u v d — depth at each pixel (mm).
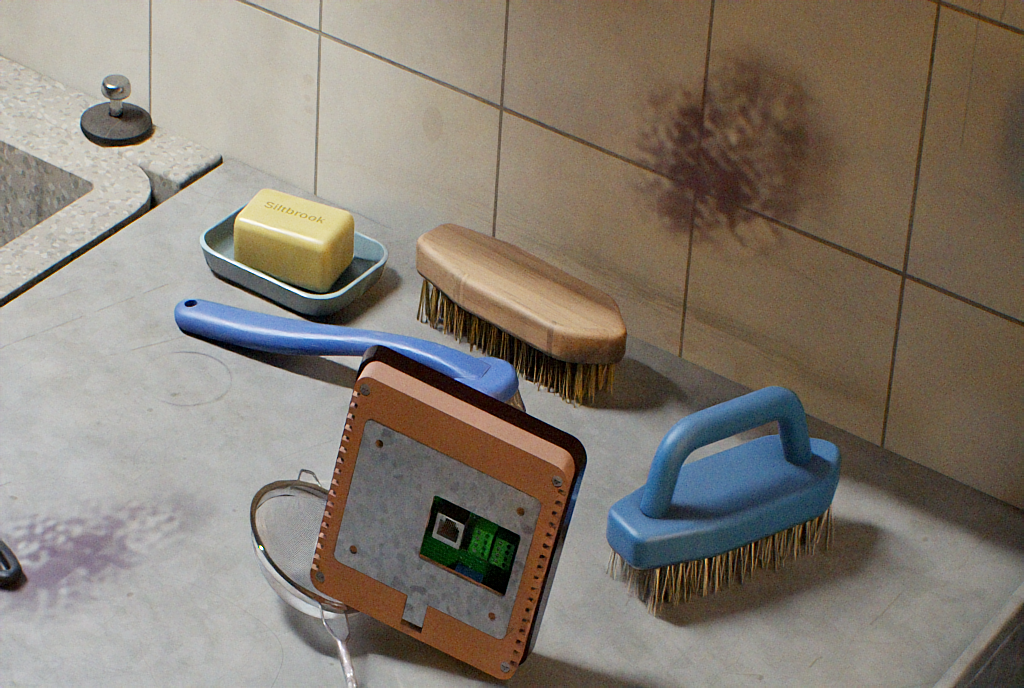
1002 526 1844
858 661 1729
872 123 1828
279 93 2099
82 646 1695
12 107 2180
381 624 1728
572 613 1748
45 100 2192
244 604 1735
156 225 2062
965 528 1840
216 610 1729
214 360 1934
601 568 1784
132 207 2079
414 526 1664
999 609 1777
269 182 2118
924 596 1782
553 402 1921
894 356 1878
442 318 1991
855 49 1817
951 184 1811
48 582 1739
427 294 1980
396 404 1636
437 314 1978
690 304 1956
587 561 1788
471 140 2014
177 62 2145
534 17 1948
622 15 1908
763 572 1791
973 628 1760
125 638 1703
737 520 1749
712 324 1952
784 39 1844
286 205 2010
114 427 1868
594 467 1866
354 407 1645
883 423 1901
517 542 1664
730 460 1792
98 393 1896
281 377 1924
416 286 2021
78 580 1743
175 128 2169
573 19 1931
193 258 2031
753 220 1904
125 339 1947
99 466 1834
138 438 1860
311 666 1694
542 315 1907
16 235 2166
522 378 1940
